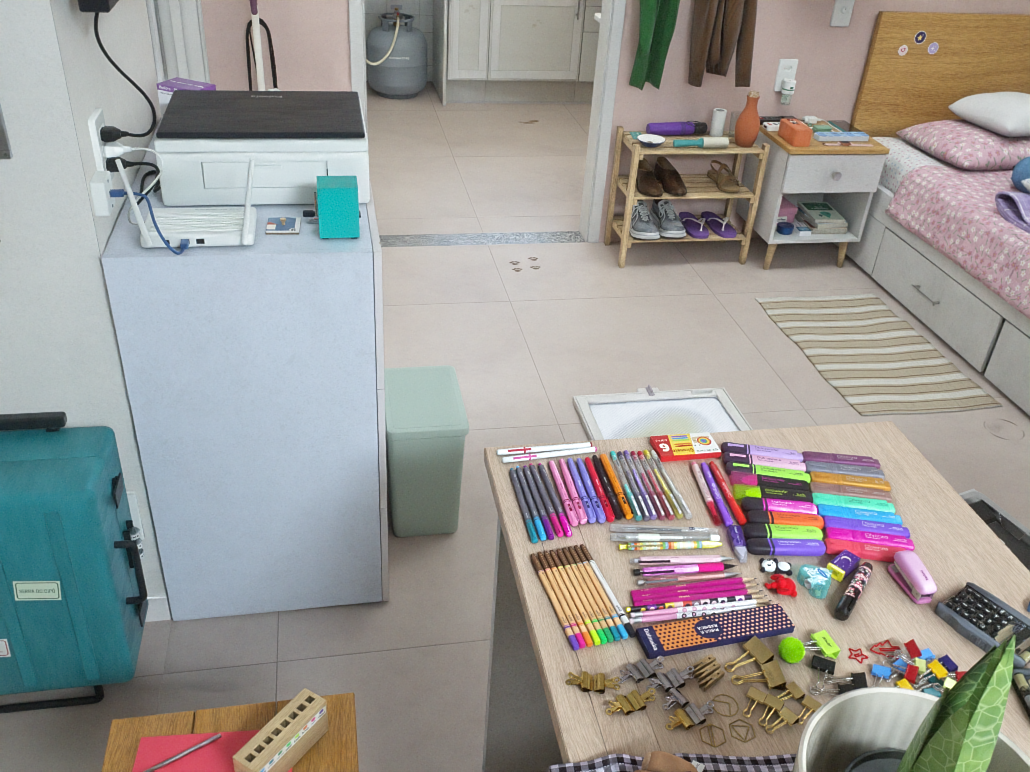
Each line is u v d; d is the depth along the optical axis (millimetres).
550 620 1123
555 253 3832
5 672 1740
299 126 1790
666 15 3420
